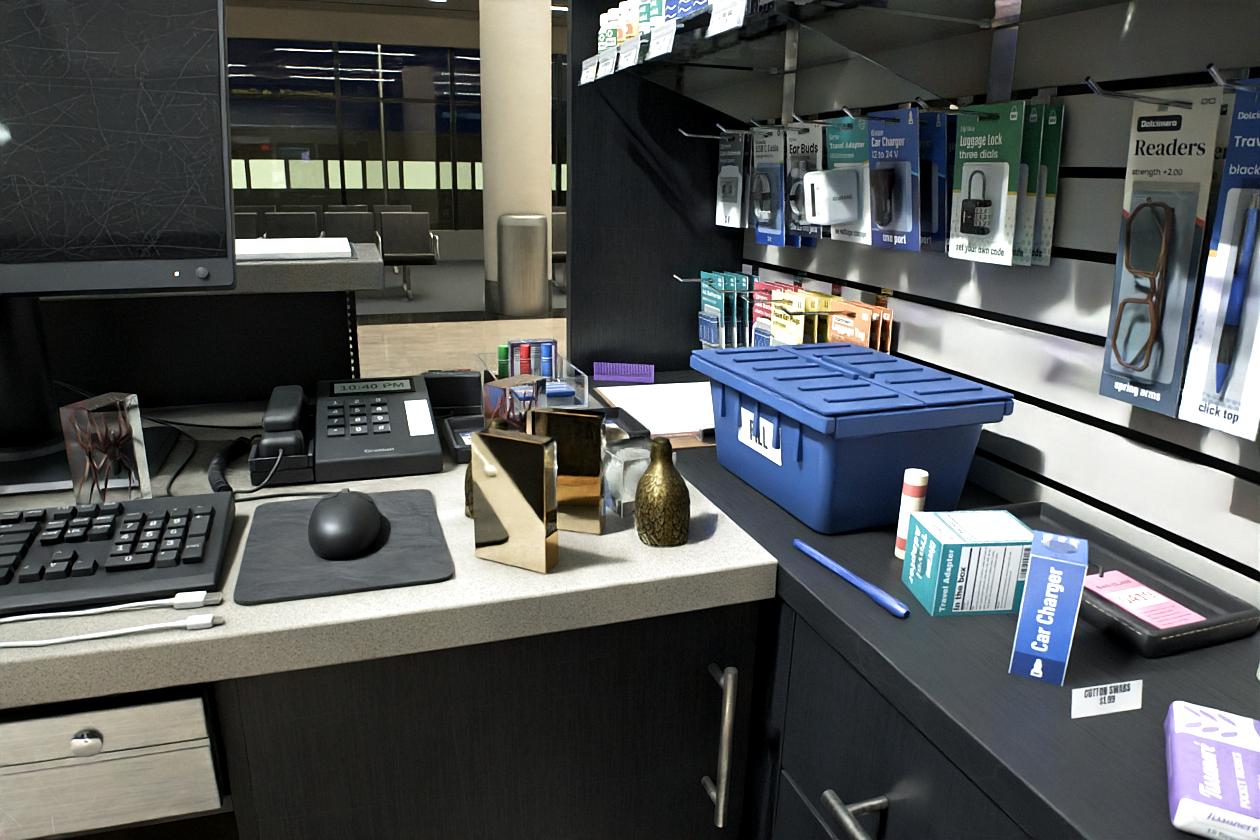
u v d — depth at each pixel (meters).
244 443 0.960
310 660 0.602
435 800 0.699
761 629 0.775
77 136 0.775
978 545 0.620
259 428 1.053
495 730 0.699
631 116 1.303
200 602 0.609
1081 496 0.796
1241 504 0.629
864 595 0.666
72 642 0.557
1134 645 0.582
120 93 0.789
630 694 0.734
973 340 0.908
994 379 0.882
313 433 0.971
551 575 0.679
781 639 0.738
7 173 0.753
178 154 0.803
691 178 1.363
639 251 1.369
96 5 0.787
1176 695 0.532
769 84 1.226
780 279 1.312
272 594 0.627
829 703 0.665
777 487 0.836
